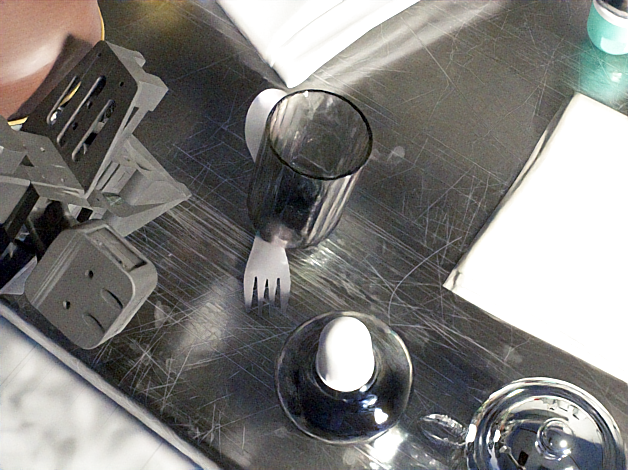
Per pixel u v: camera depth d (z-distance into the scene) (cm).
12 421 73.1
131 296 48.8
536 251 71.1
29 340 75.7
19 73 56.5
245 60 79.0
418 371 67.9
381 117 76.6
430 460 65.3
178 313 69.9
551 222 72.0
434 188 74.0
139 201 59.0
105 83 56.7
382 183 74.2
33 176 52.1
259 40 76.4
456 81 78.0
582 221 72.1
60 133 55.9
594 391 67.2
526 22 80.4
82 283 49.4
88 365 68.6
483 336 69.0
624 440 65.8
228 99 77.4
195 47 79.6
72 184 54.0
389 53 79.2
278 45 75.9
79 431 72.7
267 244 71.2
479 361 68.2
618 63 78.6
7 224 52.1
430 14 80.8
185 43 79.7
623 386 67.3
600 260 70.9
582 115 73.9
